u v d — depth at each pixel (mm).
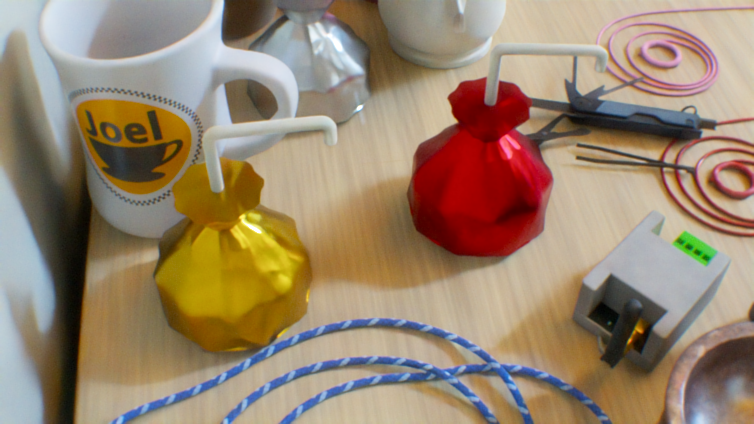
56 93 496
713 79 550
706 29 592
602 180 489
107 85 380
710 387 294
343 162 499
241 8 552
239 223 390
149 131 405
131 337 416
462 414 388
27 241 413
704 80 551
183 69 389
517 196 429
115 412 388
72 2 415
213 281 387
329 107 505
